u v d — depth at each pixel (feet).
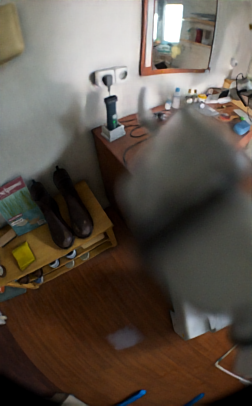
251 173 0.293
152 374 1.398
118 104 2.151
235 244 0.211
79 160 2.479
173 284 0.288
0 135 1.308
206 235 0.244
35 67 1.069
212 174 0.231
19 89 1.128
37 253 1.995
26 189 1.930
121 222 3.947
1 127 1.258
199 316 0.195
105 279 3.098
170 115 2.439
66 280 2.995
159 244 0.274
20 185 1.859
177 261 0.280
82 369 1.397
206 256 0.244
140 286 3.020
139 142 1.990
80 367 1.438
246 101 1.512
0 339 1.212
